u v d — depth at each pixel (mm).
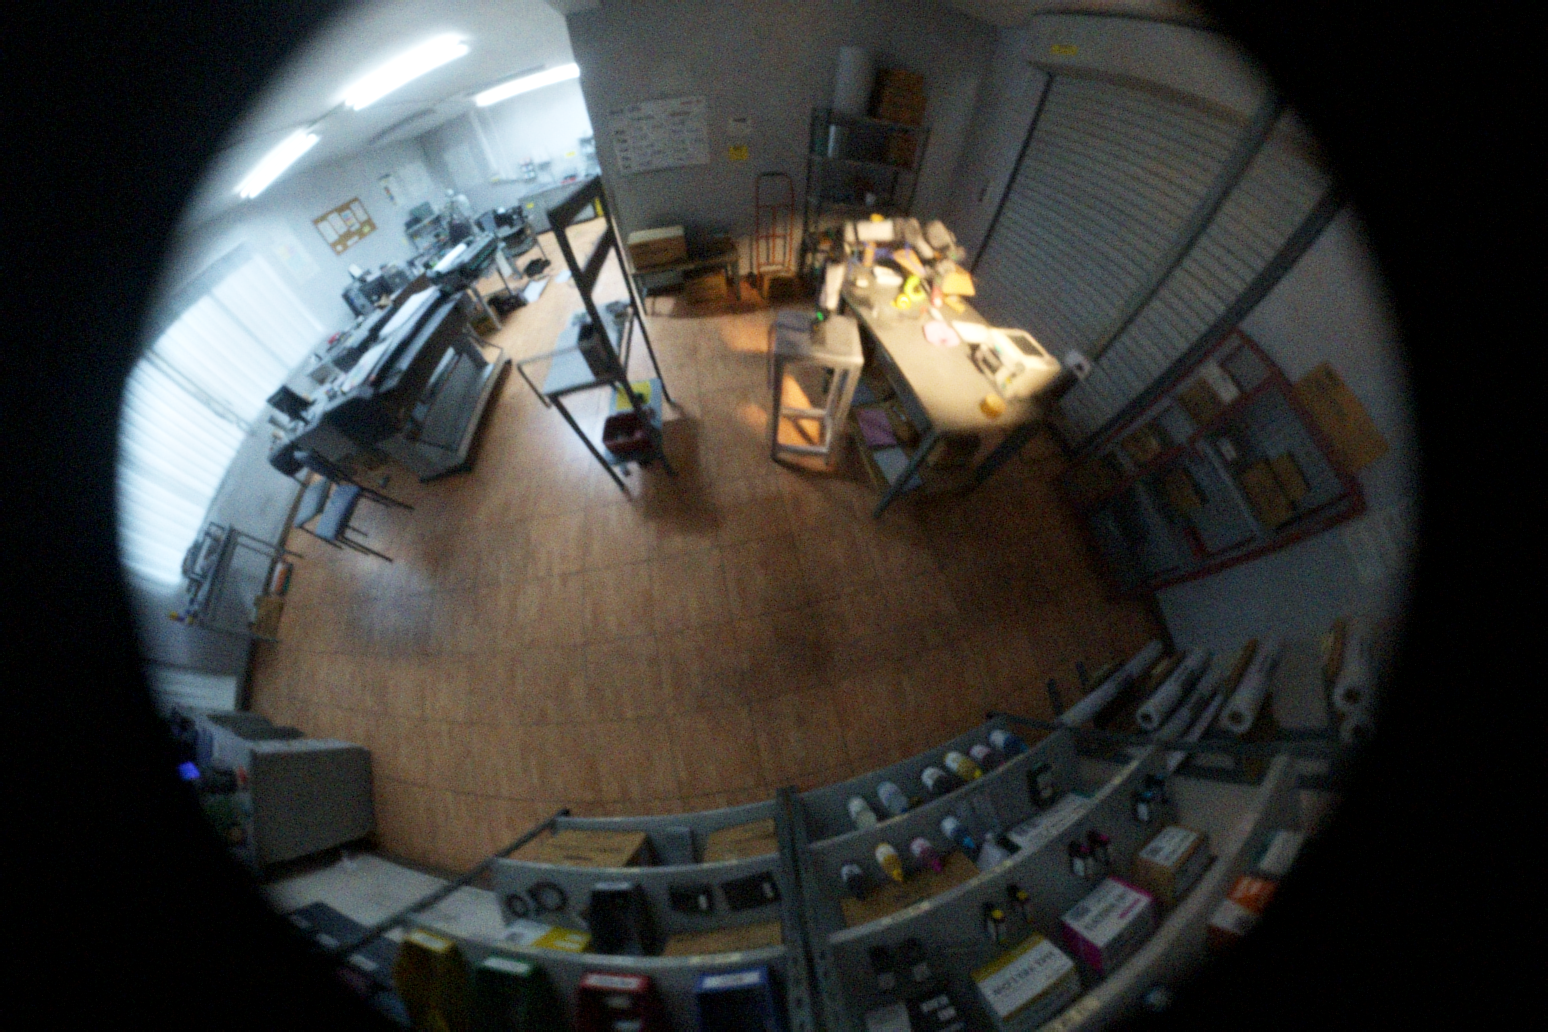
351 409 1006
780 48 1187
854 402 1872
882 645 1401
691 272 2655
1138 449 1248
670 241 2178
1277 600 584
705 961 274
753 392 2180
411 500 1682
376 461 1761
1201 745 313
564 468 1844
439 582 1421
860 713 1248
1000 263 2124
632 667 1318
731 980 235
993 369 1077
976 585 1542
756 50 1186
